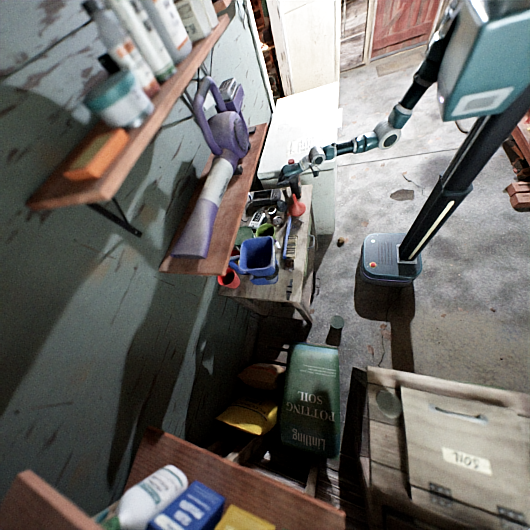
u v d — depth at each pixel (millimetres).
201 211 661
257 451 1224
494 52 427
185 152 862
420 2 2583
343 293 1657
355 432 1245
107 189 337
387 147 869
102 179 343
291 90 2635
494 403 556
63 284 491
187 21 590
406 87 2610
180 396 865
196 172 931
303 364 1173
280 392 1429
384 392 640
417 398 592
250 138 956
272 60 3290
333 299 1660
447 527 488
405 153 2120
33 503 362
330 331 1555
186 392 907
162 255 760
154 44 463
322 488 990
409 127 2272
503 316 1274
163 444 631
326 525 447
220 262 656
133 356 664
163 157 753
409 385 629
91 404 550
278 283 1006
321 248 1916
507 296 1314
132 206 645
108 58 481
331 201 1503
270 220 1220
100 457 574
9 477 415
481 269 1428
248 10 1345
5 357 408
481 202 1641
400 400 620
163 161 752
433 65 621
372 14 2685
